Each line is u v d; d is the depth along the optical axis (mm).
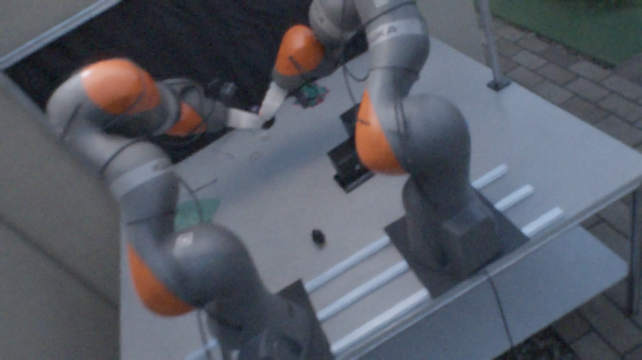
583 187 1228
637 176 1189
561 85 2630
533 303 1611
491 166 1404
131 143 993
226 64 2011
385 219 1426
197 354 1329
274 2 1943
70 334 2120
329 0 1167
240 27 1949
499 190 1330
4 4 1675
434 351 1633
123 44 1830
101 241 2334
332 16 1179
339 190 1600
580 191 1223
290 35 1330
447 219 1101
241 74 2056
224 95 1490
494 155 1429
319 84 2158
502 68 2943
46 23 1749
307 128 1944
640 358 1577
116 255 2407
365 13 1037
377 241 1352
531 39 3031
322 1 1182
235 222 1705
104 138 992
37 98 1829
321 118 1954
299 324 1195
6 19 1701
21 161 1994
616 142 1284
